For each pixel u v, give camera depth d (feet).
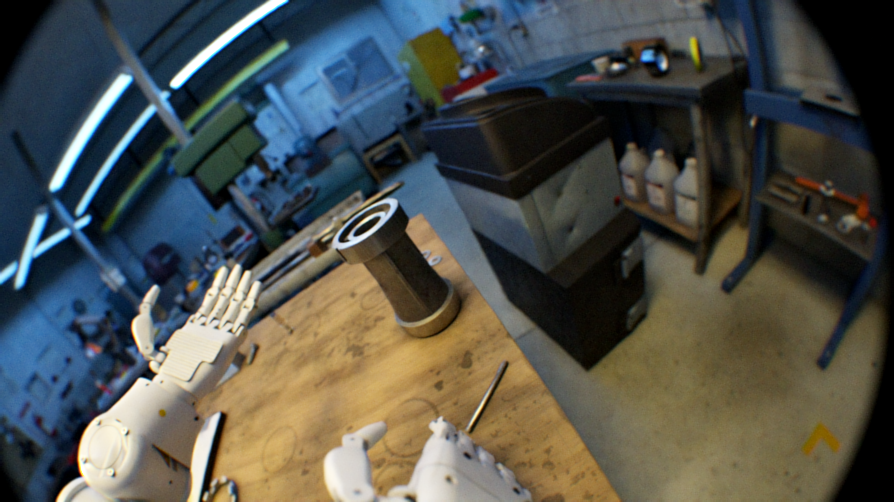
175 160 3.642
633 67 2.981
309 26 11.999
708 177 2.480
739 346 2.397
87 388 8.987
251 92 13.005
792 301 2.128
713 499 1.570
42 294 8.067
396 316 1.468
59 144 4.990
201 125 13.013
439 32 8.885
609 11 3.342
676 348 2.957
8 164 2.940
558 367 3.773
